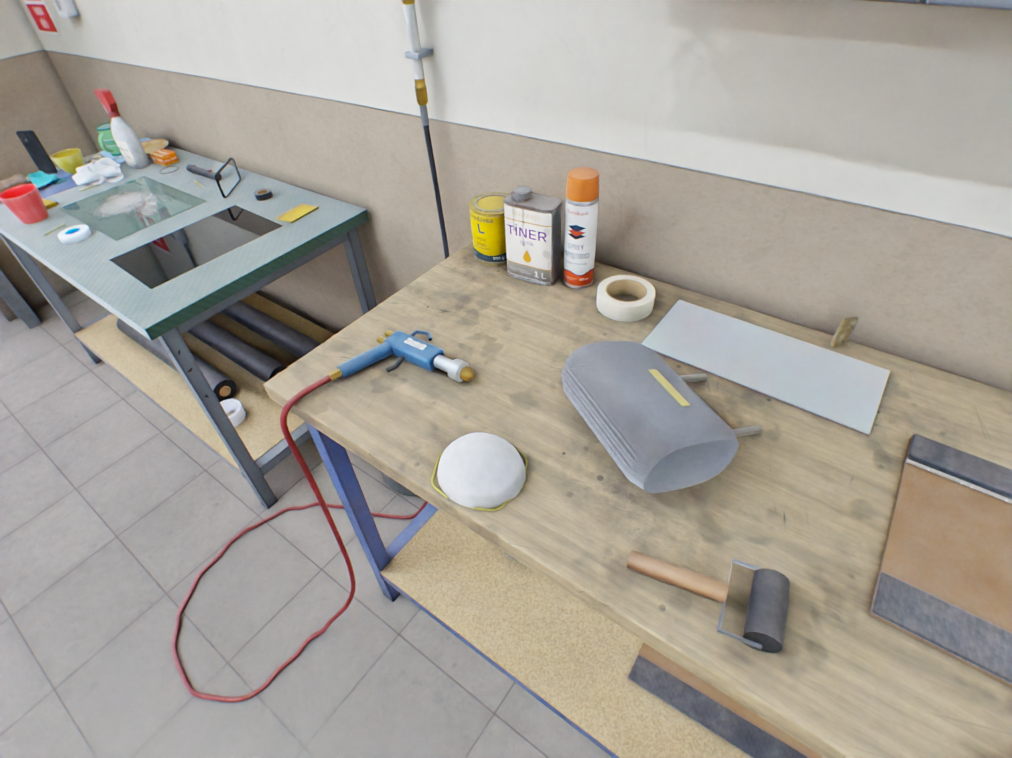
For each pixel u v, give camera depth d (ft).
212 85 5.713
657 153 3.226
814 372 2.925
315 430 3.349
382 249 5.565
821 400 2.768
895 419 2.670
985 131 2.270
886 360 2.992
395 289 5.857
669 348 3.139
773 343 3.122
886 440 2.575
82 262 4.796
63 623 4.964
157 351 6.690
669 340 3.193
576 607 4.271
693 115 2.974
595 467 2.556
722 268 3.403
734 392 2.873
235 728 4.255
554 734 4.121
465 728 4.184
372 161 4.853
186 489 6.075
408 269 5.491
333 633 4.790
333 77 4.525
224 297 4.384
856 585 2.061
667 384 2.434
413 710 4.297
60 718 4.354
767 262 3.203
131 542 5.590
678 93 2.954
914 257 2.715
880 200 2.663
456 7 3.459
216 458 6.398
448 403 2.928
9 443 6.761
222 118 5.976
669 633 1.973
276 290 7.802
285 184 5.855
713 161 3.054
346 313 6.883
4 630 4.933
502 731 4.155
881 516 2.275
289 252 4.729
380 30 3.937
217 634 4.830
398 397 2.984
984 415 2.655
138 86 6.758
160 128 7.065
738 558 2.175
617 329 3.329
